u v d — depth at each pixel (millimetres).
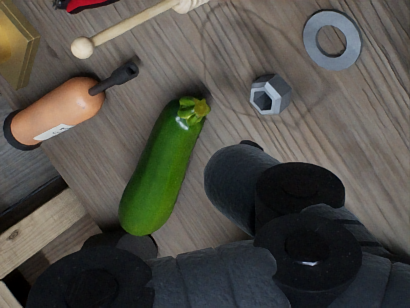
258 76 341
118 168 543
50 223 642
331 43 290
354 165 328
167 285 88
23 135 549
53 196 710
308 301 89
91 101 453
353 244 96
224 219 462
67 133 578
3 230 674
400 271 91
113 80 412
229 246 98
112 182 571
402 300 86
